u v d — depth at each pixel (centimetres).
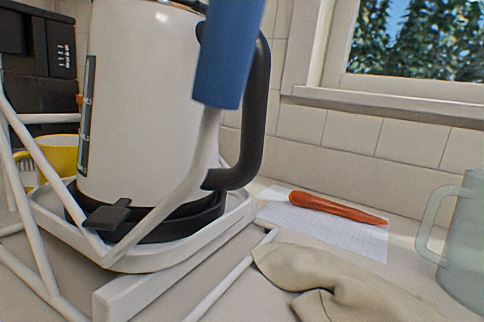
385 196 51.6
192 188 13.9
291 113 59.5
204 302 23.4
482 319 27.3
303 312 23.9
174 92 23.4
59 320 21.5
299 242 37.4
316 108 56.7
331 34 62.3
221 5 10.3
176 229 24.9
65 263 27.8
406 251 38.5
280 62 58.8
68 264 27.7
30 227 22.0
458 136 45.7
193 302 24.9
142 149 23.3
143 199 24.1
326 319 23.6
